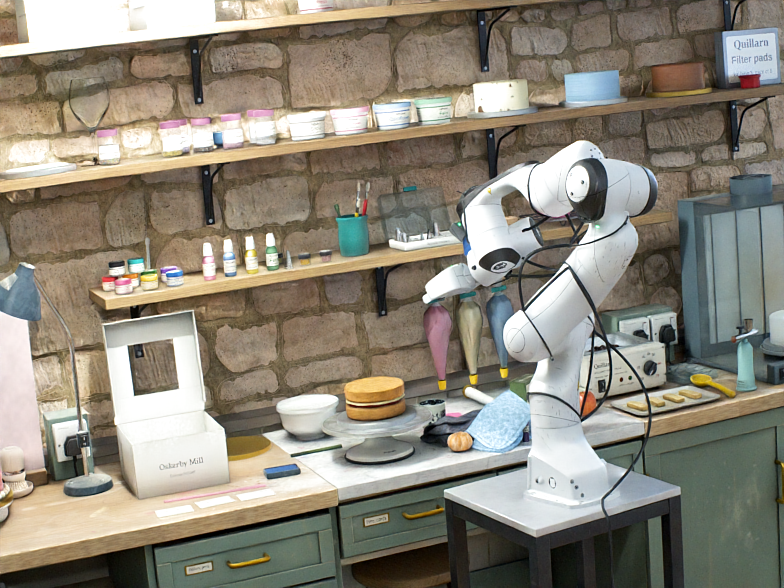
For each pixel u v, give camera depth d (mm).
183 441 3582
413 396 4240
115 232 3957
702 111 4603
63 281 3922
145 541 3345
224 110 4043
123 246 3979
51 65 3858
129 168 3699
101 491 3642
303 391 4208
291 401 4055
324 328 4208
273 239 3911
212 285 3809
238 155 3800
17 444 3762
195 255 4044
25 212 3871
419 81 4242
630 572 3968
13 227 3861
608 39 4455
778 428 3978
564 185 3172
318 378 4217
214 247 4065
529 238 3419
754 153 4690
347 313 4235
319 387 4226
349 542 3544
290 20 3814
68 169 3680
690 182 4614
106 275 3964
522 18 4341
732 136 4630
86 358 3968
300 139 3910
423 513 3568
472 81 4303
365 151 4207
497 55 4324
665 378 4118
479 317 4164
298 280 4168
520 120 4084
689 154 4599
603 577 4119
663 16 4518
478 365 4398
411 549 3626
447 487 3625
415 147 4254
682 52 4553
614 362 4050
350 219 3994
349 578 4256
